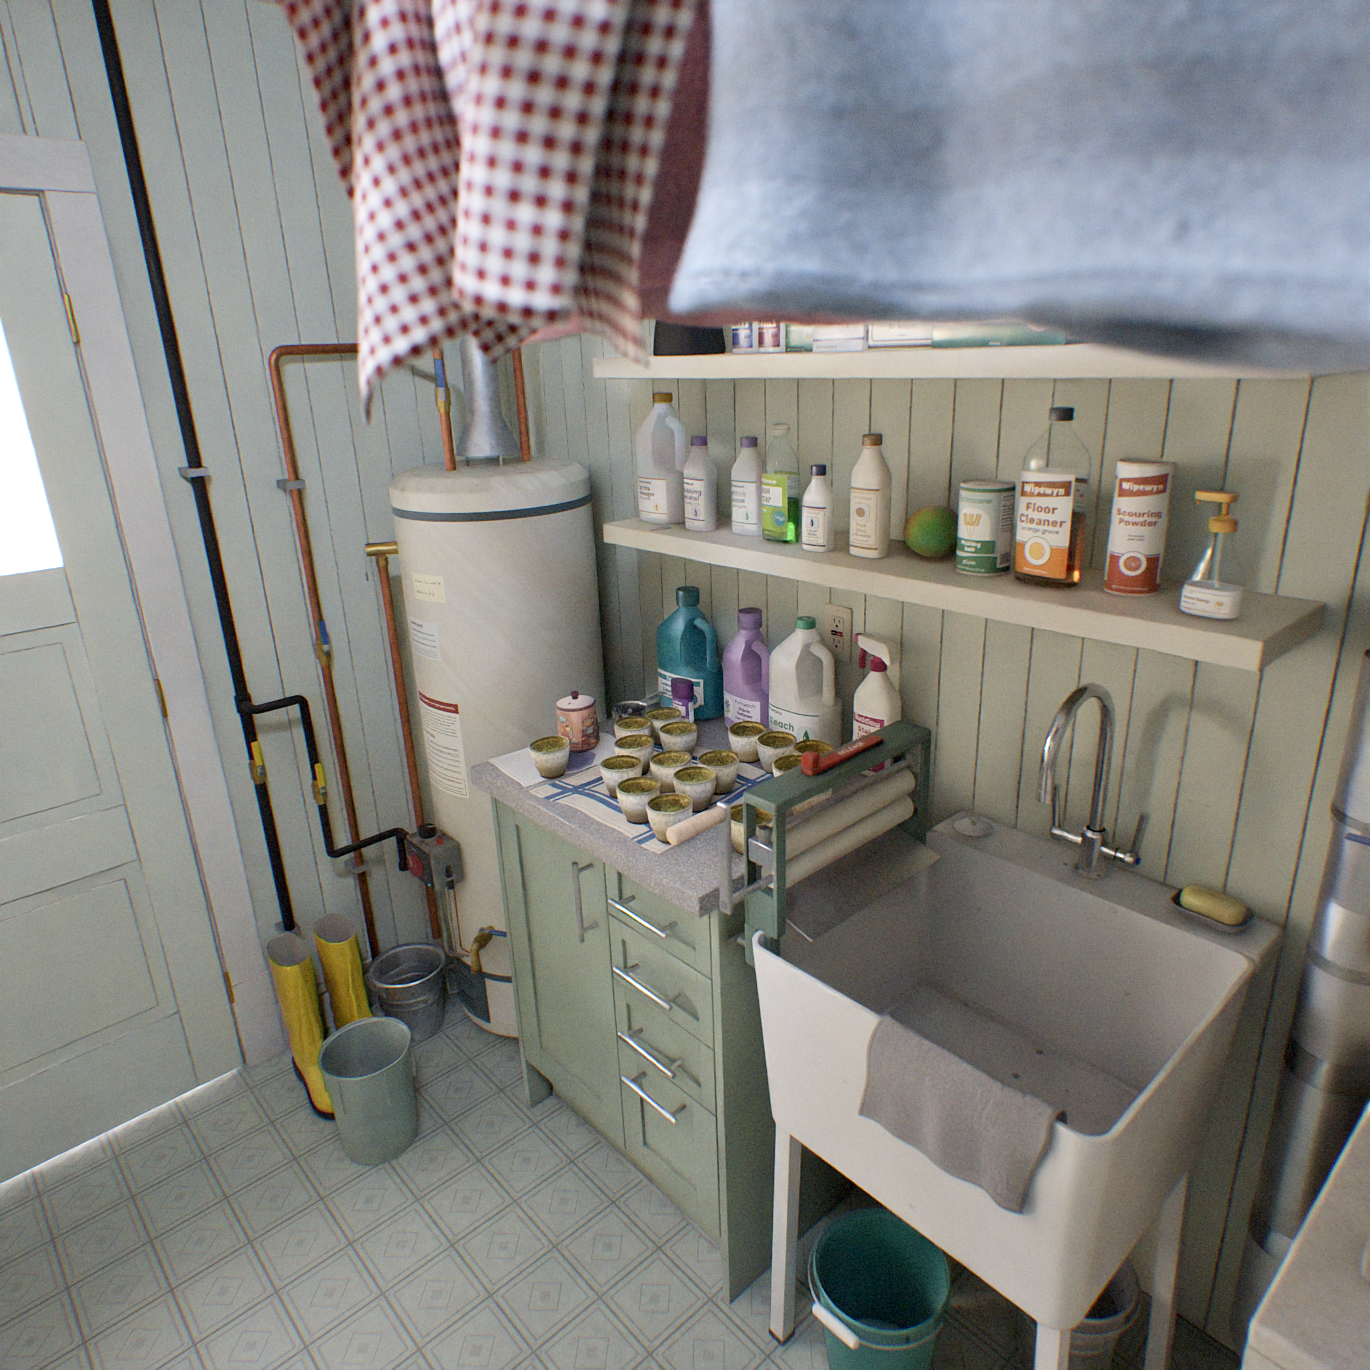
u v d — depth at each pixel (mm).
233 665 2147
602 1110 1982
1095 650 1539
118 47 1809
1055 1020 1615
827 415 1824
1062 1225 1124
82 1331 1781
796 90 318
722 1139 1659
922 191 313
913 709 1846
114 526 1963
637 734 1913
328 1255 1914
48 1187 2098
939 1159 1214
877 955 1685
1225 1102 1566
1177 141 253
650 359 1801
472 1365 1696
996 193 293
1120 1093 1527
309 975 2286
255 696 2255
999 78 286
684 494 1927
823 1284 1654
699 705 2135
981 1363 1668
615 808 1753
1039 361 1244
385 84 491
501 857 2040
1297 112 235
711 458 2089
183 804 2199
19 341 1791
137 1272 1893
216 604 2150
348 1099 2049
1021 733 1680
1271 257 241
